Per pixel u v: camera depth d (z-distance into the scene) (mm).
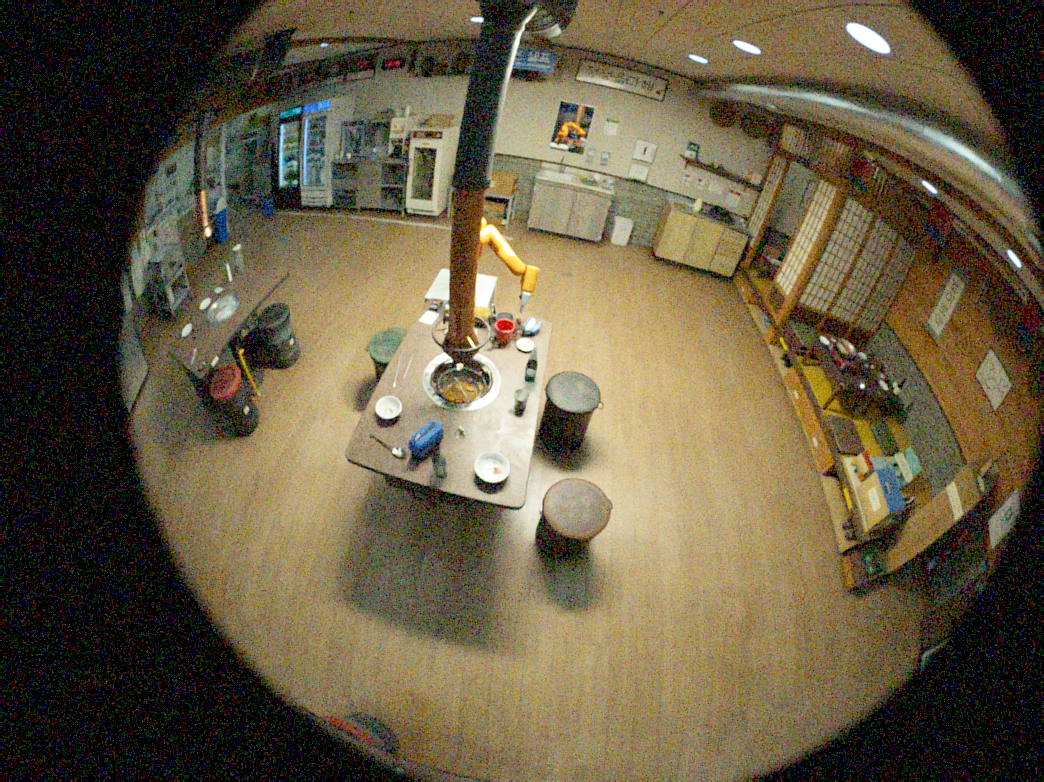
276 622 764
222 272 2643
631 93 3910
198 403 1453
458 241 1198
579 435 2296
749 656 1333
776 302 3945
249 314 1547
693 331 3856
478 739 730
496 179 4383
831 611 1536
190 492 917
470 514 1862
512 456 1456
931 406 2565
